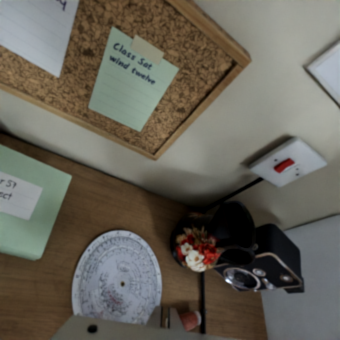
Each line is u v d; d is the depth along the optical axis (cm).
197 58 21.7
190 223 38.7
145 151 33.6
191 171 39.4
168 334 13.9
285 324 50.8
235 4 18.8
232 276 45.5
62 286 30.0
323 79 23.2
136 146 32.9
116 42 20.8
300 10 18.9
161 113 27.7
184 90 24.8
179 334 14.1
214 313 42.2
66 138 34.3
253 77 24.2
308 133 30.3
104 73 23.5
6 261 27.7
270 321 53.9
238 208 36.1
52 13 19.2
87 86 25.1
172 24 19.4
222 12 19.4
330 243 47.8
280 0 18.4
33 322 26.9
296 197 44.5
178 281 40.5
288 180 37.2
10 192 25.6
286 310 51.5
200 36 20.0
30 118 31.3
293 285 38.4
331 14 19.0
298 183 40.4
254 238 34.2
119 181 41.6
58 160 36.5
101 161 38.7
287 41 21.0
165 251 41.4
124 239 37.3
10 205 25.1
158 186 44.4
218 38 19.7
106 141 34.3
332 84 23.5
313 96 25.6
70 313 29.4
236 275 44.1
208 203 48.9
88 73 23.7
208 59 21.7
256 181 38.5
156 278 37.9
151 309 35.2
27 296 27.5
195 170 39.1
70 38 20.9
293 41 20.9
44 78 24.6
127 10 18.7
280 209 49.1
